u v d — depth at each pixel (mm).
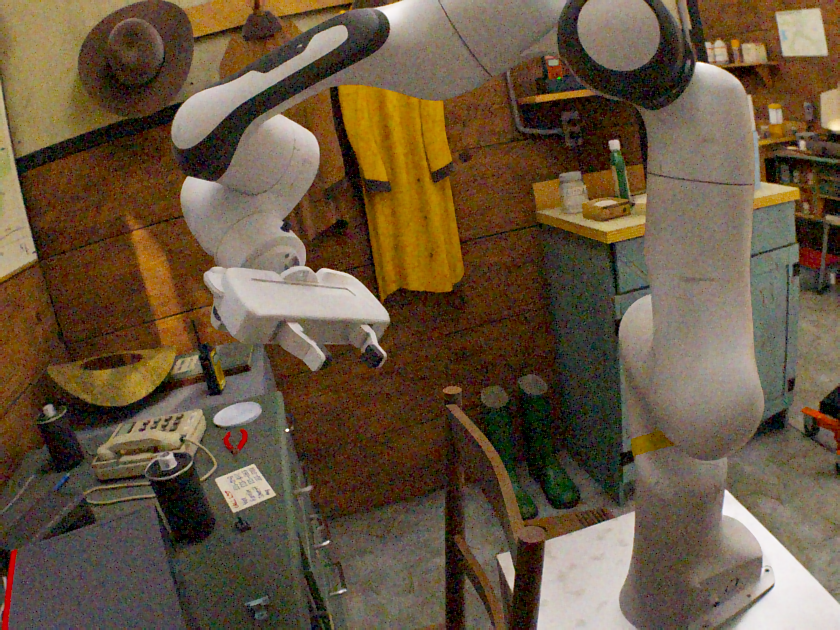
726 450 473
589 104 1898
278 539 832
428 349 2012
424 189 1770
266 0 1598
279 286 585
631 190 1993
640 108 497
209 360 1458
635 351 593
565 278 1883
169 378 1598
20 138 1560
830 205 2830
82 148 1615
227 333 1864
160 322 1811
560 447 2230
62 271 1700
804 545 1374
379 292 1868
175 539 864
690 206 484
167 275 1777
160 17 1527
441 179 1752
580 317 1842
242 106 542
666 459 596
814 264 3219
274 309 534
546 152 1913
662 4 404
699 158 467
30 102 1537
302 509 1240
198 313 1829
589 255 1679
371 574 1792
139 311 1787
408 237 1797
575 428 2082
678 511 579
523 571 520
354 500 2110
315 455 2033
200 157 561
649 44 408
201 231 656
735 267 488
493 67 534
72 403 1631
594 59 431
